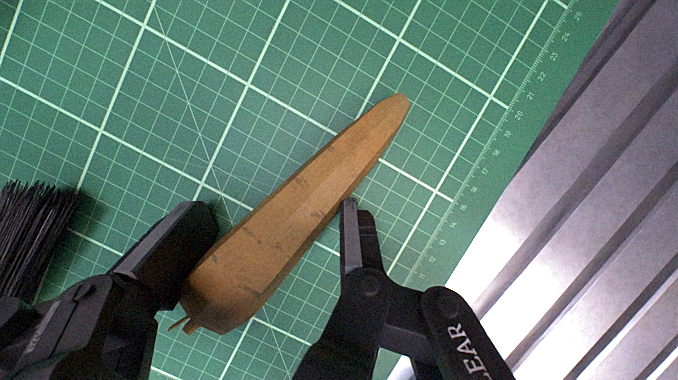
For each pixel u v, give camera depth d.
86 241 0.105
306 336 0.115
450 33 0.098
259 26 0.095
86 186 0.101
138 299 0.065
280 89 0.099
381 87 0.100
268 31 0.096
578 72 0.116
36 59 0.094
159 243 0.071
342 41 0.097
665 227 0.116
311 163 0.084
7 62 0.093
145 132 0.099
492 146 0.105
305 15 0.095
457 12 0.097
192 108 0.099
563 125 0.108
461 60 0.100
